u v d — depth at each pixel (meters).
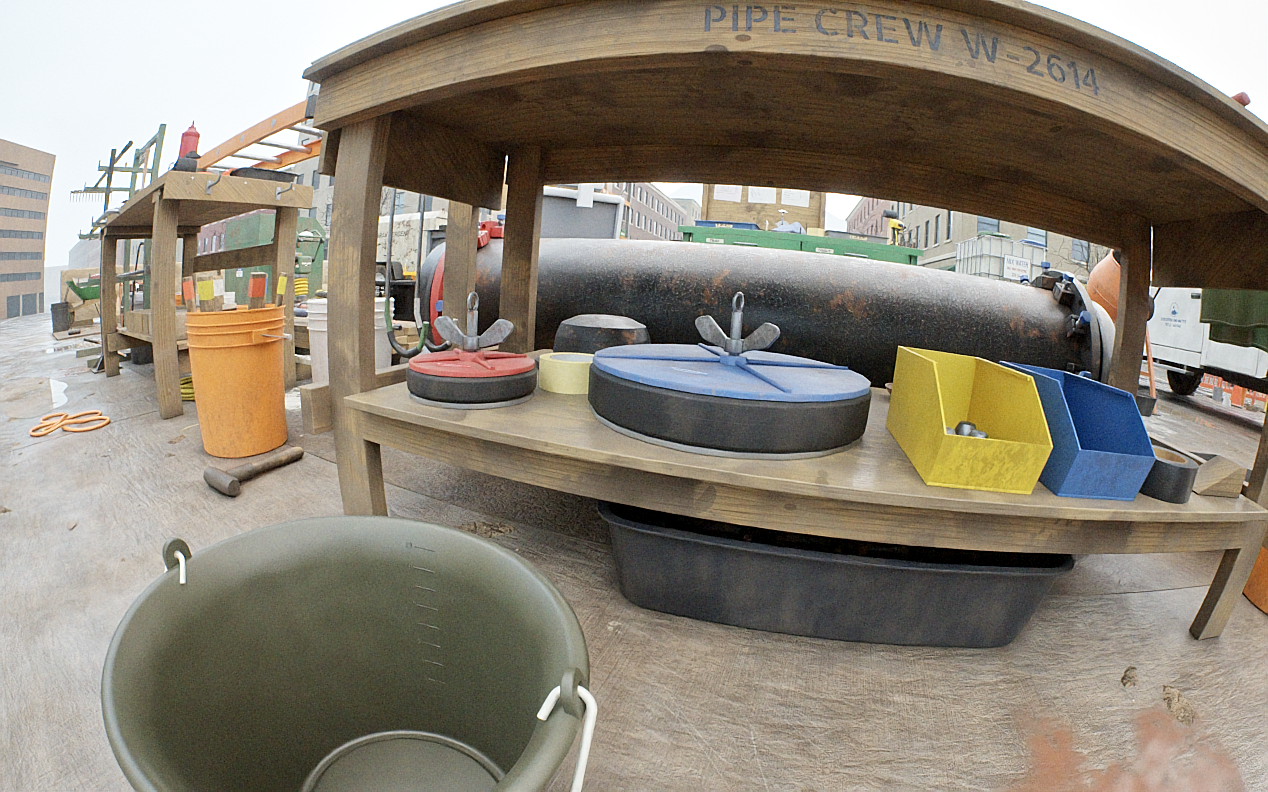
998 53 0.328
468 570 0.343
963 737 0.356
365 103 0.544
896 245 2.868
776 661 0.528
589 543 0.805
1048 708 0.356
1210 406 3.270
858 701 0.445
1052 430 0.446
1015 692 0.402
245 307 1.049
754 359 0.707
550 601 0.291
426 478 0.989
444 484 0.972
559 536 0.819
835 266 1.172
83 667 0.204
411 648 0.356
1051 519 0.423
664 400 0.534
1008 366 0.593
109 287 1.295
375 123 0.594
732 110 0.783
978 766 0.309
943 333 1.041
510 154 1.152
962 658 0.490
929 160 0.848
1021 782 0.267
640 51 0.435
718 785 0.343
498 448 0.608
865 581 0.521
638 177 1.073
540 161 1.096
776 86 0.649
